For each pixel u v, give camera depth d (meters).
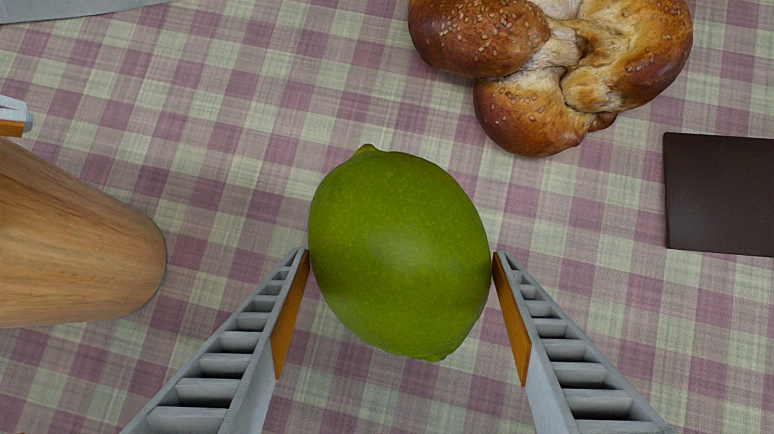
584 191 0.289
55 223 0.190
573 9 0.263
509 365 0.270
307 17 0.325
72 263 0.204
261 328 0.127
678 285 0.274
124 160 0.310
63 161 0.312
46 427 0.277
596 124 0.286
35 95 0.324
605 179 0.289
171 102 0.317
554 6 0.258
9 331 0.290
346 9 0.324
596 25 0.258
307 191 0.298
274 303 0.133
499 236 0.286
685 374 0.264
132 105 0.318
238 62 0.320
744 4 0.309
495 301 0.278
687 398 0.261
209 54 0.323
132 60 0.325
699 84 0.299
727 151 0.281
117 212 0.245
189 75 0.320
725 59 0.302
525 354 0.117
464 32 0.248
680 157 0.282
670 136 0.285
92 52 0.328
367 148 0.158
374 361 0.274
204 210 0.300
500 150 0.297
